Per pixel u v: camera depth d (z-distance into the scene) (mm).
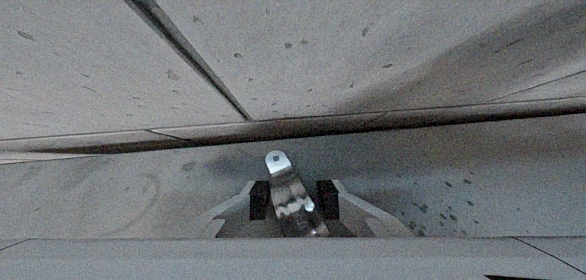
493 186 92
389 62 57
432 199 87
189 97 68
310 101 86
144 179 94
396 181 94
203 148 111
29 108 64
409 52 53
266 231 76
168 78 53
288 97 78
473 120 206
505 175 97
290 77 61
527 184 93
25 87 51
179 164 101
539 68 75
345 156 107
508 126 129
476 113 163
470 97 108
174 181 93
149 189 90
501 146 114
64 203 84
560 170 100
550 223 79
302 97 80
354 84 72
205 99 71
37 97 57
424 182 94
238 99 75
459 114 159
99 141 125
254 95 73
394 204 85
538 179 96
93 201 85
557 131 125
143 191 89
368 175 97
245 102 79
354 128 178
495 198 87
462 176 97
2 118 70
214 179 94
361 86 74
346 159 105
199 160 104
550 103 151
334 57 51
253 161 103
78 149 145
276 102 83
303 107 95
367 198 87
